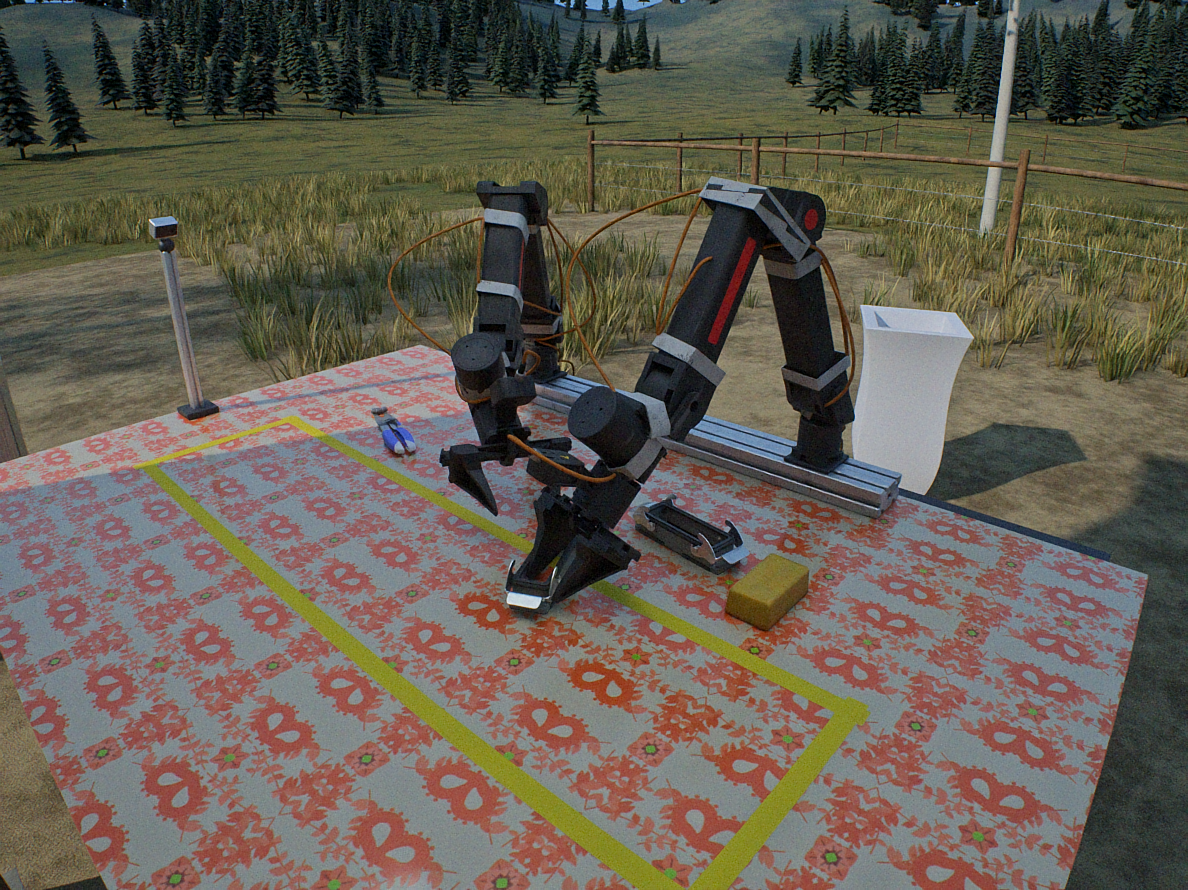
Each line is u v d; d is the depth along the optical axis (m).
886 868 0.493
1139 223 12.191
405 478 1.072
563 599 0.774
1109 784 1.538
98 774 0.548
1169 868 1.313
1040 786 0.552
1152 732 1.676
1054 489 2.942
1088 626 0.744
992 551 0.890
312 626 0.749
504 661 0.707
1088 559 0.867
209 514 0.962
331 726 0.620
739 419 3.645
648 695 0.666
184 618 0.751
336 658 0.704
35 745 1.599
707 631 0.753
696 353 0.775
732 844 0.517
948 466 3.152
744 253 0.782
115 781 0.544
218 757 0.578
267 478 1.066
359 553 0.882
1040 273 7.133
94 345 4.907
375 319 5.445
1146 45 47.642
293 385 1.452
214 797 0.539
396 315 5.583
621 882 0.488
